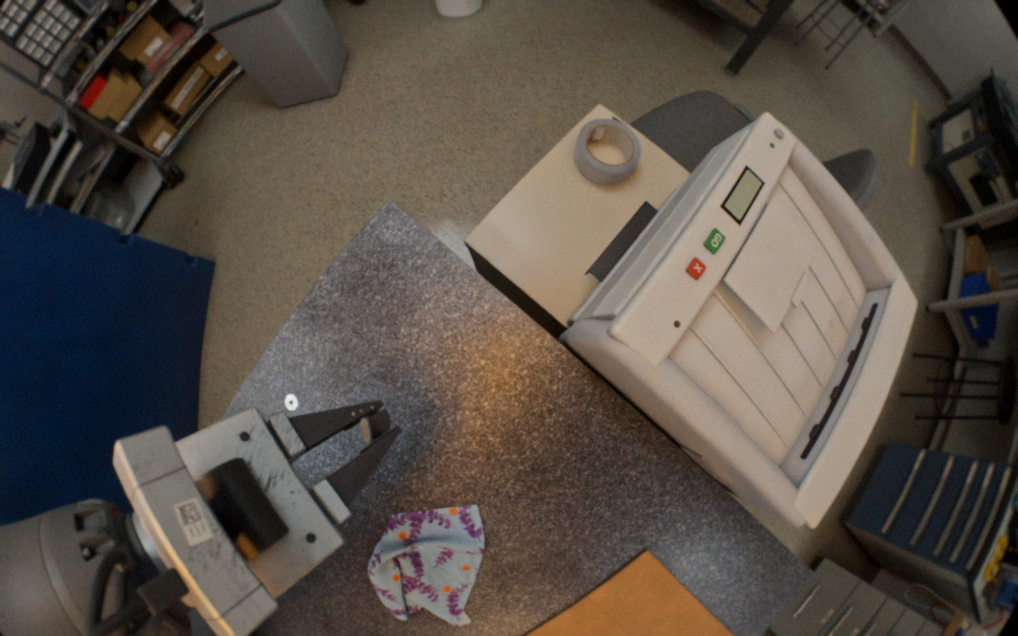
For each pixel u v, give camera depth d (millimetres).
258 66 1079
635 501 373
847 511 1110
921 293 1228
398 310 402
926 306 1212
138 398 922
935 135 1211
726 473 301
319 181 1357
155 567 89
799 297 258
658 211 466
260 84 1192
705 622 344
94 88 682
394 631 360
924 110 1364
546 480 379
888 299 260
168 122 1167
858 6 1492
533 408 387
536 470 380
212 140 1416
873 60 1410
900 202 1286
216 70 1218
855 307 305
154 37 804
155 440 93
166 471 90
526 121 1357
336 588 368
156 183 1313
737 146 299
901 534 728
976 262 933
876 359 249
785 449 294
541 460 381
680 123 859
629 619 351
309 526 162
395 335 399
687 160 830
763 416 290
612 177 514
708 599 352
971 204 1075
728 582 354
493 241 537
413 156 1353
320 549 158
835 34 1430
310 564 149
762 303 261
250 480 147
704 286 261
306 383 396
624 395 398
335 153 1369
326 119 1391
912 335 1208
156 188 1313
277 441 190
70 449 585
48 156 645
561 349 393
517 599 363
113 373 805
